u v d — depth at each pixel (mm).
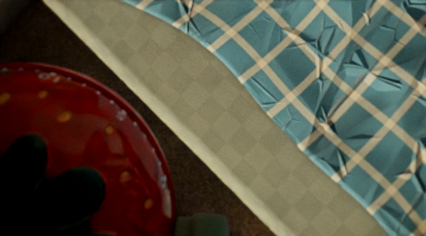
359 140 382
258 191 394
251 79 399
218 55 405
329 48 391
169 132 1336
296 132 391
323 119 389
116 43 423
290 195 390
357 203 381
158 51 416
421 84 377
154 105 416
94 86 146
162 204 142
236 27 403
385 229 374
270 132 396
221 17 405
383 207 376
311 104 391
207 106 406
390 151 379
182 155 1325
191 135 408
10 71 141
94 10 429
